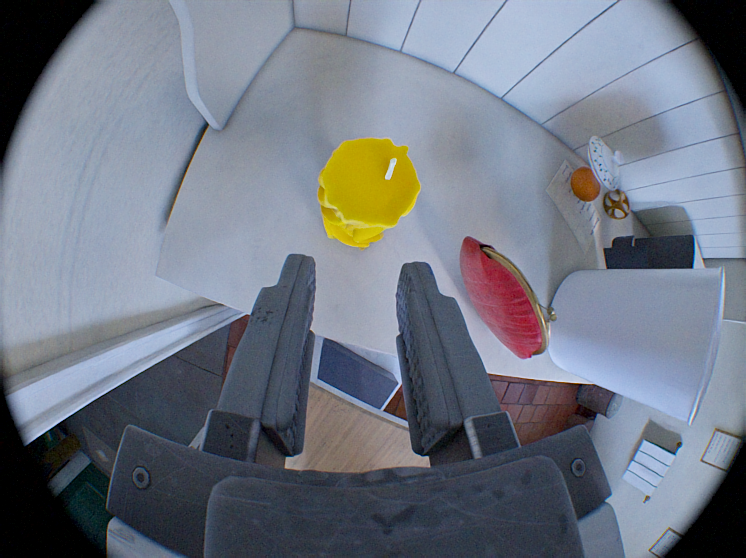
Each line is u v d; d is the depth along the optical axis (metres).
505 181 0.329
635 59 0.114
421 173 0.304
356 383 0.928
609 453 1.101
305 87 0.271
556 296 0.343
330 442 0.353
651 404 0.157
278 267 0.274
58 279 0.095
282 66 0.263
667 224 0.354
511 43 0.210
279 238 0.274
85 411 0.767
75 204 0.103
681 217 0.295
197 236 0.253
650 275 0.199
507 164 0.330
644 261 0.288
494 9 0.167
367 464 0.365
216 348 1.044
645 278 0.204
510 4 0.149
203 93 0.178
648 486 0.567
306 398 0.072
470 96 0.317
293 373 0.055
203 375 1.027
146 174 0.200
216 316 0.539
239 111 0.255
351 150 0.139
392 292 0.300
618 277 0.249
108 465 0.770
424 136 0.304
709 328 0.090
